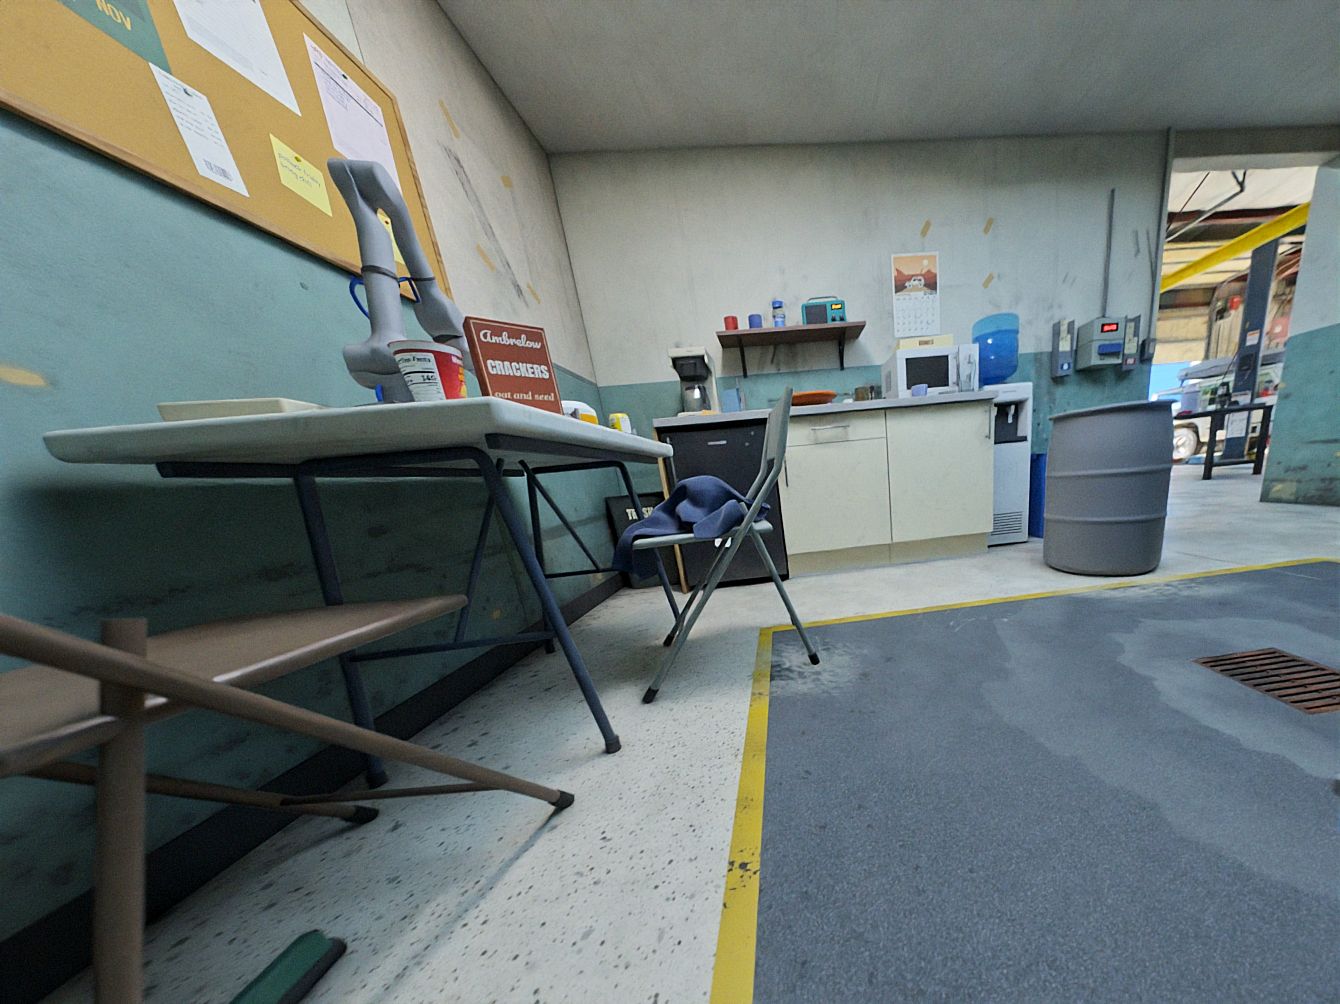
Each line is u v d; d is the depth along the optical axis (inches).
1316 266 107.52
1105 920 19.50
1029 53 73.27
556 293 81.49
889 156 90.55
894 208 93.05
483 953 20.75
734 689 44.50
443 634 46.36
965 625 55.37
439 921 22.58
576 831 27.73
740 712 39.99
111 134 25.81
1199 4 67.78
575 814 29.22
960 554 93.26
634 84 71.84
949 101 81.49
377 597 39.52
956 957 18.63
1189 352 428.01
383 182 28.94
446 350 25.91
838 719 37.28
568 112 75.85
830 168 89.96
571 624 72.68
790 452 81.57
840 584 81.23
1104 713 34.48
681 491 45.59
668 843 26.09
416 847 27.71
